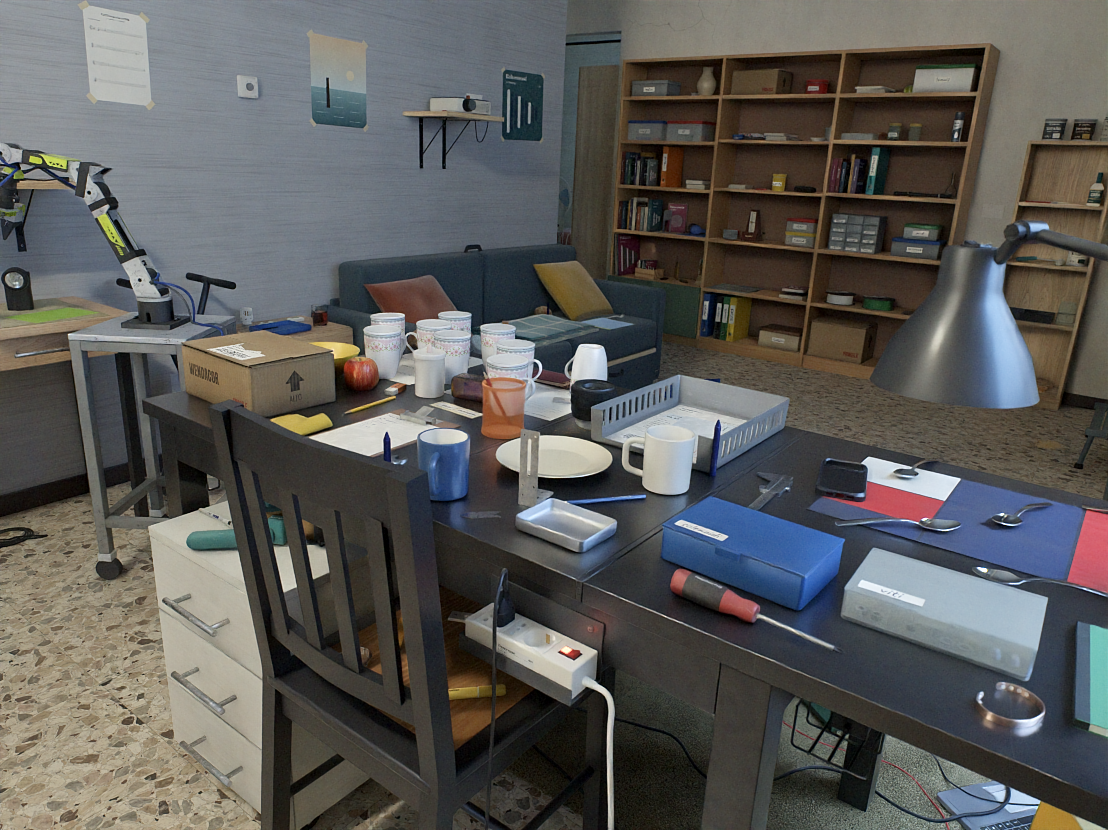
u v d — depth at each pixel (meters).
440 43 3.883
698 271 6.049
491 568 1.084
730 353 5.716
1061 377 4.559
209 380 1.581
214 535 1.432
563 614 1.016
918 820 1.614
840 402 4.614
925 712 0.767
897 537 1.139
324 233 3.584
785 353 5.446
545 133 4.663
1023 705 0.784
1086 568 1.068
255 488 1.103
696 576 0.940
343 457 0.947
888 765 1.762
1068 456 3.868
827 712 1.902
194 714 1.583
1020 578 1.018
